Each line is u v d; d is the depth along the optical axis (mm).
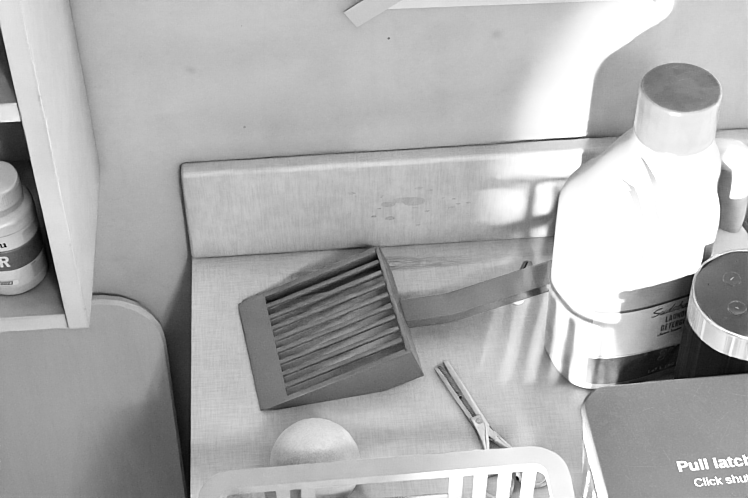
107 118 1257
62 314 1156
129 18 1187
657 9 1212
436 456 1076
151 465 1502
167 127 1267
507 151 1291
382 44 1220
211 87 1240
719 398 1073
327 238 1343
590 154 1292
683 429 1055
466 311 1270
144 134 1271
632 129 1137
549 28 1219
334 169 1286
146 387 1435
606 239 1118
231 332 1293
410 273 1335
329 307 1276
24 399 1438
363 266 1290
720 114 1295
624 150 1125
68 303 1145
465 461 1072
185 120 1263
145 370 1421
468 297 1278
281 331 1293
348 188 1303
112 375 1423
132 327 1387
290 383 1239
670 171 1103
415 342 1281
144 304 1417
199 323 1301
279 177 1289
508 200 1324
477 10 1202
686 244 1136
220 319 1304
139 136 1272
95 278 1388
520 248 1352
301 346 1281
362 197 1311
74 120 1152
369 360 1269
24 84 997
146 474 1510
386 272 1278
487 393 1242
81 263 1143
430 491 1177
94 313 1374
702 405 1069
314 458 1123
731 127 1306
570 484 1057
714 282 1118
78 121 1173
